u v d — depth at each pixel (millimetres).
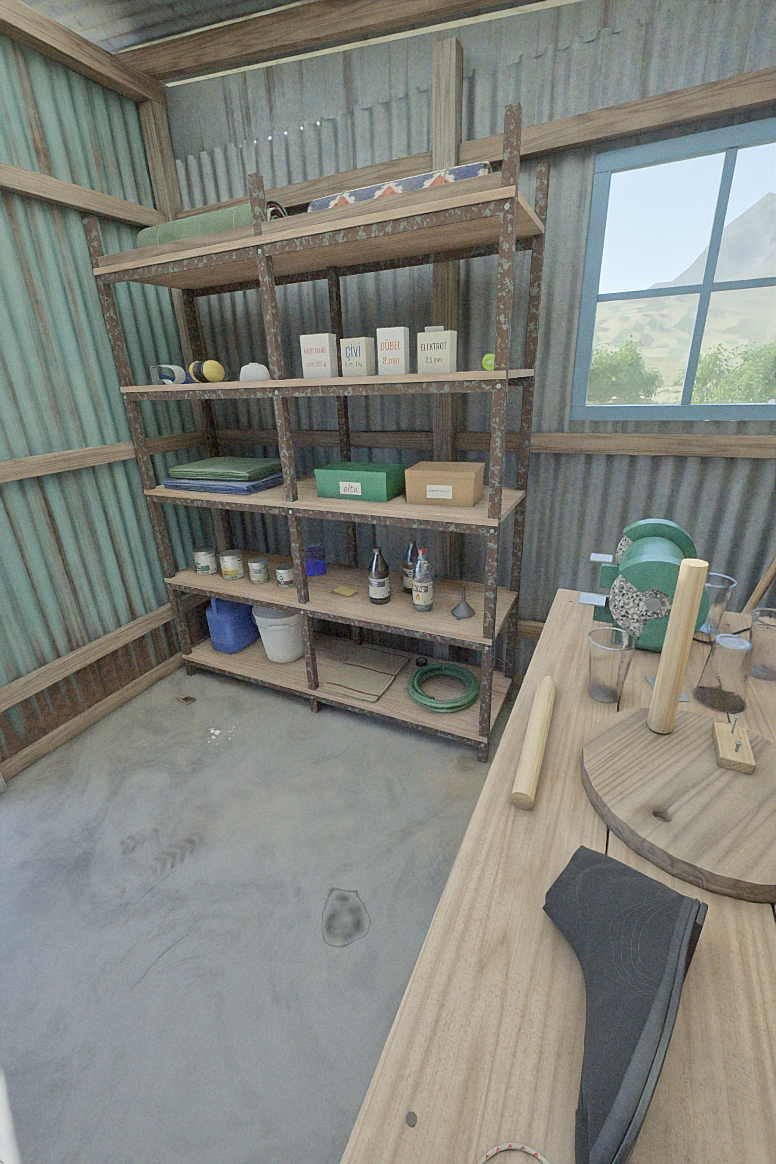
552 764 728
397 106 1738
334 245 1600
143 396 2002
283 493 2008
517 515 1936
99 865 1577
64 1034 1168
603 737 733
